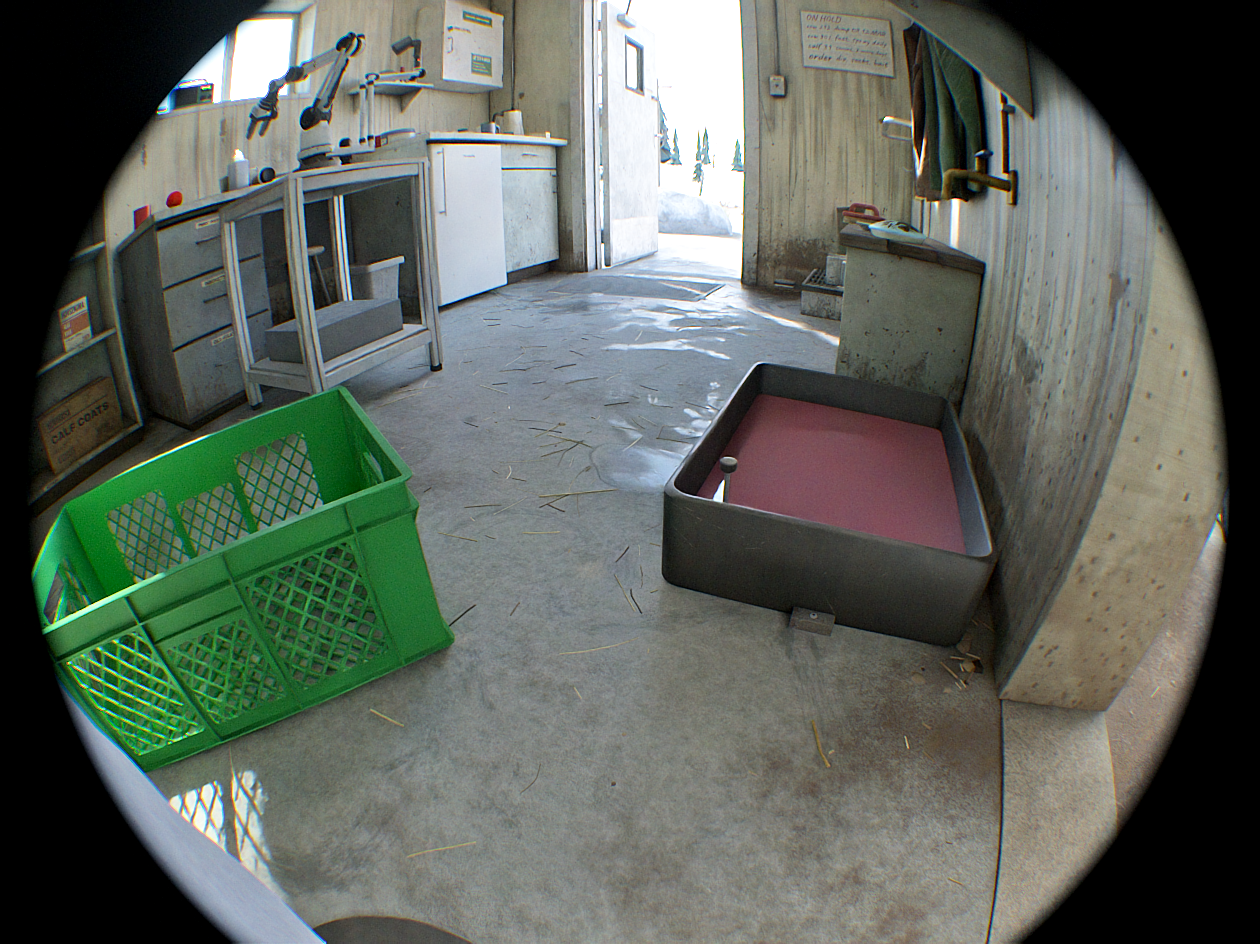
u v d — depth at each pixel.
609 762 0.528
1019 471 0.673
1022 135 0.581
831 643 0.665
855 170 2.364
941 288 1.039
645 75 3.244
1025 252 0.664
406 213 2.162
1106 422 0.380
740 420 1.074
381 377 1.632
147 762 0.398
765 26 2.087
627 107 3.118
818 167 2.443
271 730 0.515
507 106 2.902
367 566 0.543
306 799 0.443
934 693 0.570
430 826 0.444
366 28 1.799
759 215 2.722
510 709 0.588
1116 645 0.429
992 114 0.736
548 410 1.334
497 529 0.902
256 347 1.483
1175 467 0.322
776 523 0.658
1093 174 0.355
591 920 0.367
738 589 0.730
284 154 1.773
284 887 0.339
